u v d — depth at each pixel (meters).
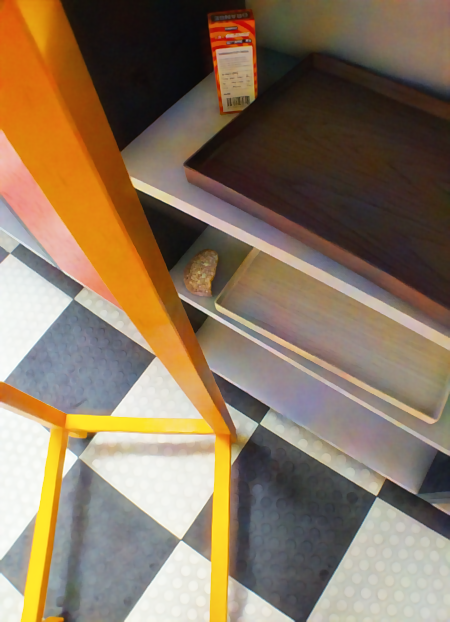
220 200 0.397
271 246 0.371
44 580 0.668
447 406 0.542
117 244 0.216
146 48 0.391
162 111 0.464
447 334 0.319
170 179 0.415
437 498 0.664
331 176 0.398
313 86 0.468
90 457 0.888
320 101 0.454
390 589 0.728
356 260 0.333
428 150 0.409
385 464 0.753
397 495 0.810
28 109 0.138
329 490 0.827
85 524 0.821
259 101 0.436
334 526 0.793
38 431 0.921
